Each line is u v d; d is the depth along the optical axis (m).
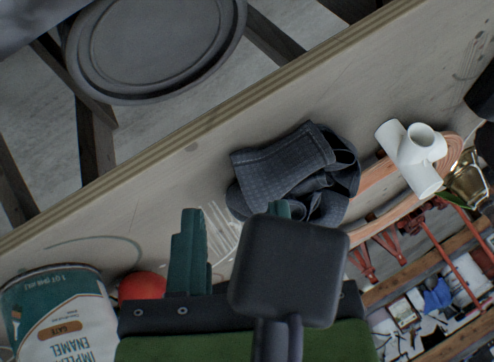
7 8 0.394
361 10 0.486
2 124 1.263
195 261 0.228
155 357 0.162
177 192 0.412
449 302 3.332
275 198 0.396
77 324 0.378
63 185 1.594
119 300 0.457
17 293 0.385
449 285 3.479
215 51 0.896
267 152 0.408
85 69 0.778
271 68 1.663
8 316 0.382
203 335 0.173
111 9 0.714
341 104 0.432
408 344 7.630
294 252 0.110
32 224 0.369
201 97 1.601
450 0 0.392
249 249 0.110
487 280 3.386
